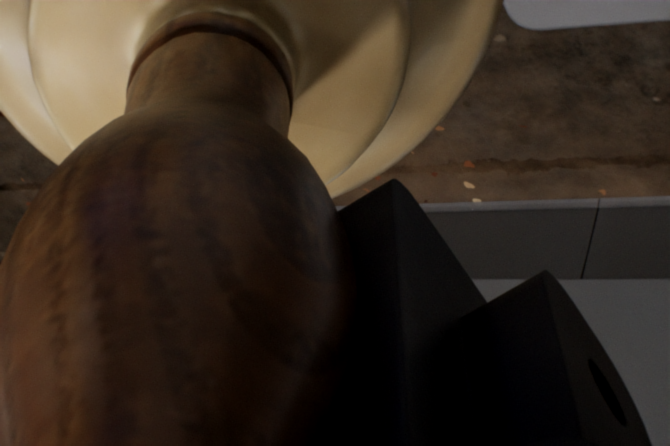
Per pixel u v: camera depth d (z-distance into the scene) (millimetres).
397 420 86
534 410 95
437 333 103
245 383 85
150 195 96
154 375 83
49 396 84
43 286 91
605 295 1519
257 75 144
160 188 96
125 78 170
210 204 96
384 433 86
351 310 99
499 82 1577
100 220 94
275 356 88
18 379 88
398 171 1754
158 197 95
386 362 93
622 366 1459
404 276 103
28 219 102
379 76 177
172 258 90
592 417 96
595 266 1631
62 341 87
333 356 93
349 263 105
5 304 94
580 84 1542
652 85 1511
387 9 174
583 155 1633
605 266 1626
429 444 87
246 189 99
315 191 108
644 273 1598
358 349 96
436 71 221
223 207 96
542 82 1557
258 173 102
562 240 1672
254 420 83
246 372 85
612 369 114
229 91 135
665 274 1586
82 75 173
